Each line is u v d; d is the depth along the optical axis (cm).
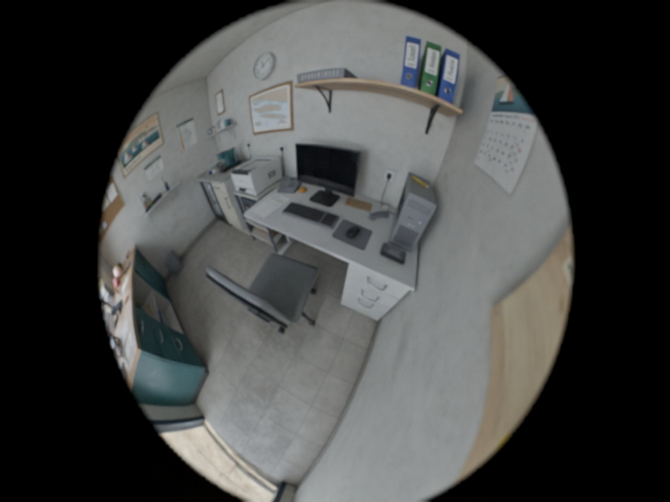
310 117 86.8
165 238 109.7
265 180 116.8
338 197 114.6
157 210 83.5
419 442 13.8
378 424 34.9
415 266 79.7
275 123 97.6
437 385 23.6
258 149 127.7
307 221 96.4
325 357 108.7
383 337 94.4
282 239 184.9
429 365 32.1
